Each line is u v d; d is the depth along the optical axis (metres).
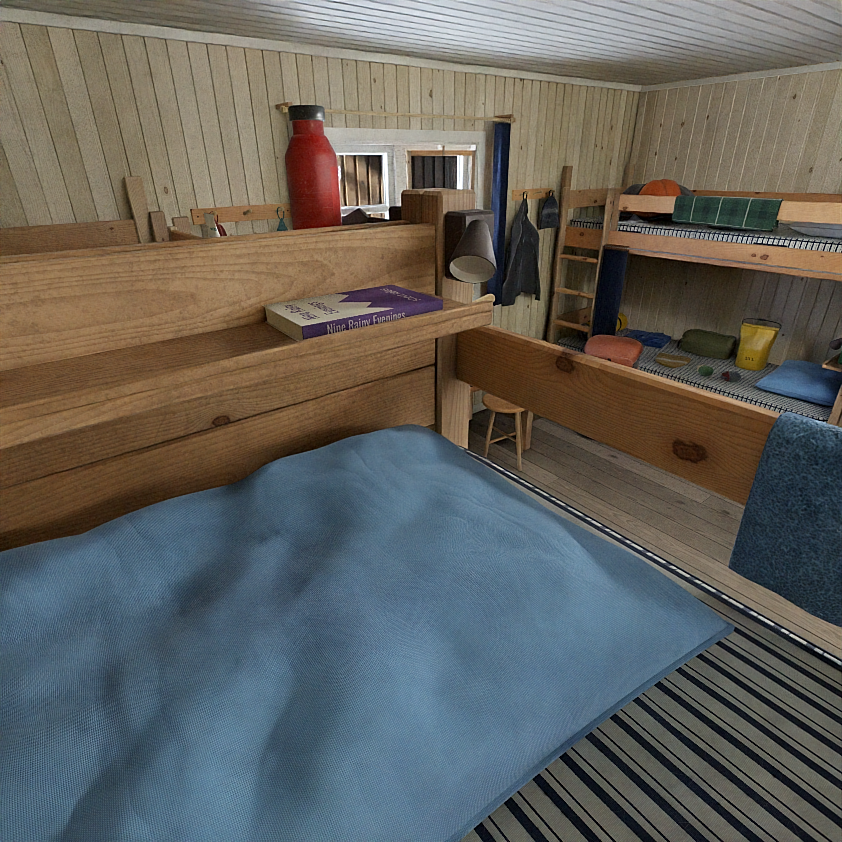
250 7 1.908
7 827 0.252
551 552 0.421
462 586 0.381
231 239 0.611
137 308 0.524
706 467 0.536
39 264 0.465
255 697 0.306
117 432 0.553
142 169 2.276
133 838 0.244
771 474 0.477
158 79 2.201
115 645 0.372
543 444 3.724
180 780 0.266
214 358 0.493
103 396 0.403
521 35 2.406
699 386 3.528
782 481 0.471
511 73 3.277
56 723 0.299
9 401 0.409
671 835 0.348
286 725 0.301
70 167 2.124
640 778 0.379
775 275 3.726
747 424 0.492
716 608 0.520
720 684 0.445
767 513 0.489
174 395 0.436
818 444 0.443
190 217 2.457
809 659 0.466
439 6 1.939
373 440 0.592
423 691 0.317
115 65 2.099
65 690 0.326
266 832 0.263
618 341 3.458
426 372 0.799
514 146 3.513
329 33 2.307
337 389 0.708
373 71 2.751
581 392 0.637
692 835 0.348
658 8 2.001
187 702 0.300
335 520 0.472
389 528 0.449
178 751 0.277
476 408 4.199
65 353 0.500
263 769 0.285
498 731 0.318
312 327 0.522
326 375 0.690
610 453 3.596
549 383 0.674
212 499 0.523
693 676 0.453
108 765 0.281
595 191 4.103
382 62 2.750
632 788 0.374
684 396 0.534
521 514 0.471
